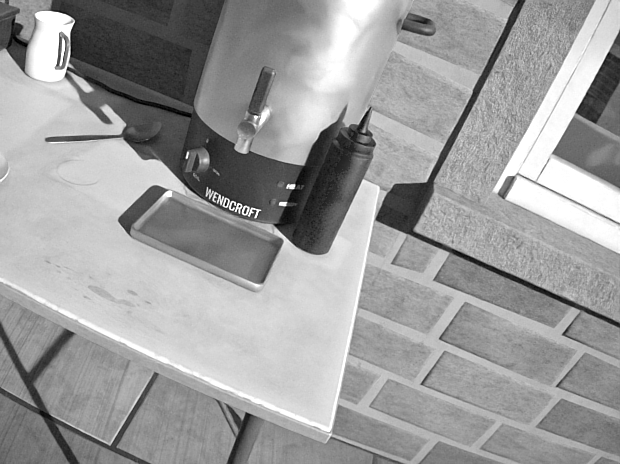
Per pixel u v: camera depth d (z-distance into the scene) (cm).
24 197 62.8
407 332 121.5
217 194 74.6
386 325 121.7
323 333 62.7
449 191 103.5
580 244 107.0
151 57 103.9
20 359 124.9
